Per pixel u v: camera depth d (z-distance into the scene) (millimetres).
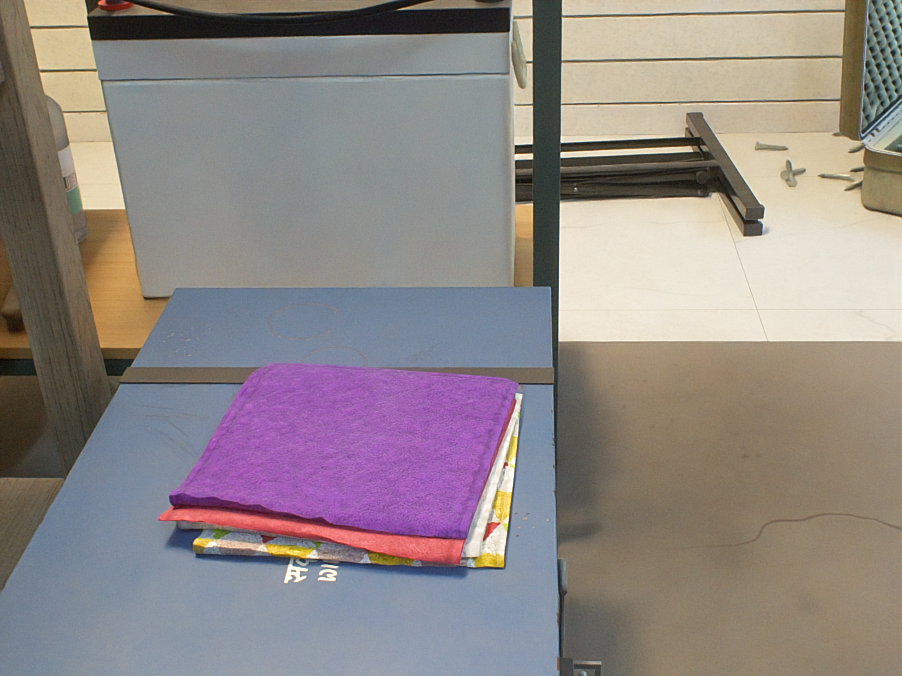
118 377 1924
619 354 1928
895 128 2424
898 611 1389
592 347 1951
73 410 1278
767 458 1663
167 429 1007
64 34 2782
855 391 1805
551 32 1181
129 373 1087
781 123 2778
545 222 1288
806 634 1362
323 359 1100
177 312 1193
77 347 1236
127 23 1385
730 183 2379
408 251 1515
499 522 870
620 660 1338
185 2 1423
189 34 1387
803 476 1624
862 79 2266
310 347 1121
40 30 2780
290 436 944
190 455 972
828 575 1448
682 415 1766
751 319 2013
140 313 1543
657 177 2461
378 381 1011
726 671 1317
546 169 1256
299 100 1420
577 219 2401
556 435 1433
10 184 1143
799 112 2762
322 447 928
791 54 2697
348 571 840
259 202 1493
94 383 1278
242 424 962
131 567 852
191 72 1411
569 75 2755
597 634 1375
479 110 1412
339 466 905
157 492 930
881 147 2333
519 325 1143
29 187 1144
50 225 1165
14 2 1083
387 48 1380
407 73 1394
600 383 1853
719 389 1825
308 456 918
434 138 1434
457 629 785
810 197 2454
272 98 1421
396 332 1140
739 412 1767
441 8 1354
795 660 1328
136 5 1419
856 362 1879
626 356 1921
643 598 1425
